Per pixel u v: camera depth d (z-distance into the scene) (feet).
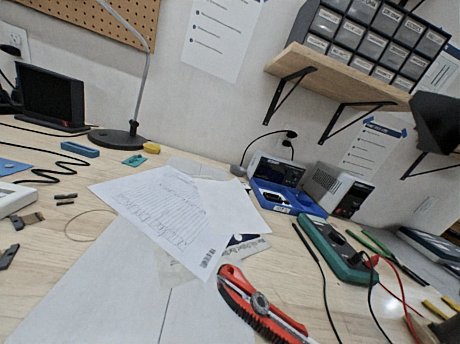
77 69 1.753
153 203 0.963
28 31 1.607
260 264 0.815
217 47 1.714
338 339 0.602
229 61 1.769
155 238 0.746
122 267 0.592
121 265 0.597
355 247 1.267
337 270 0.901
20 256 0.529
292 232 1.176
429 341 0.686
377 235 2.536
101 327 0.438
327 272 0.916
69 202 0.775
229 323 0.540
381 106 1.530
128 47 1.689
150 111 1.956
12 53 1.597
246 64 1.789
